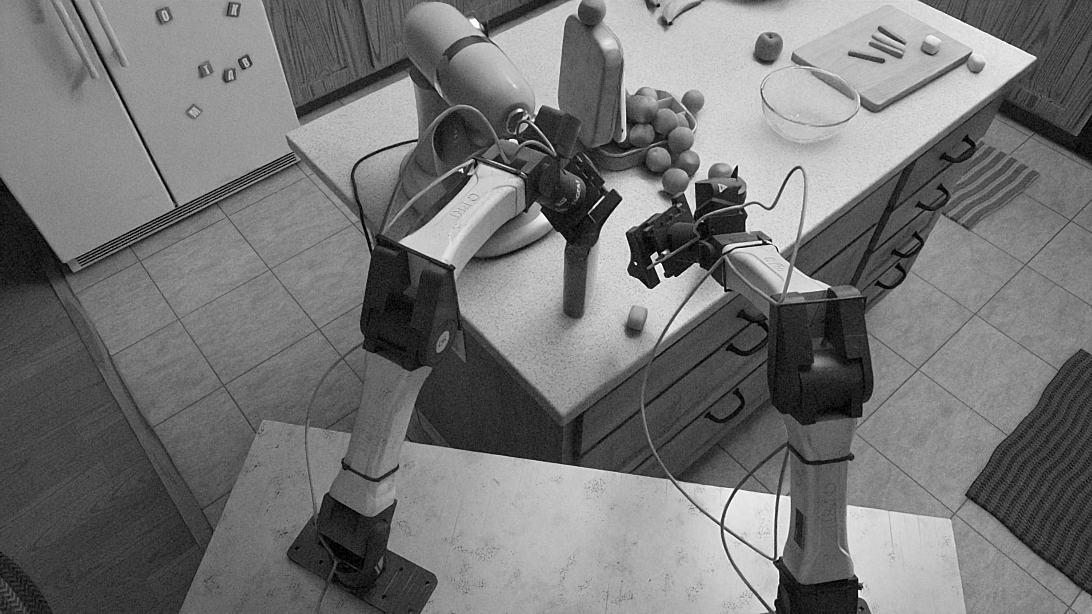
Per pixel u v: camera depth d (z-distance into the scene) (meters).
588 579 1.005
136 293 2.541
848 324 0.786
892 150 1.580
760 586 0.997
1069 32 2.671
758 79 1.734
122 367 2.357
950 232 2.690
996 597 1.903
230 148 2.633
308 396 2.288
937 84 1.721
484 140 1.266
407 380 0.847
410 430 2.215
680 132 1.498
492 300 1.339
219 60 2.411
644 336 1.288
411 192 1.466
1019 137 3.012
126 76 2.248
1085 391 2.270
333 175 1.543
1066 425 2.199
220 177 2.677
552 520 1.056
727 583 1.000
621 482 1.090
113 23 2.134
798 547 0.851
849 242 1.701
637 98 1.528
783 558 0.883
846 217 1.572
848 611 0.853
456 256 0.841
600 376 1.240
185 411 2.258
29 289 2.556
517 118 1.179
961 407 2.247
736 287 0.955
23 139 2.162
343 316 2.475
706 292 1.347
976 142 1.945
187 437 2.204
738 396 1.821
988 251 2.633
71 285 2.565
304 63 2.862
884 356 2.363
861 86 1.680
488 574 1.010
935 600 0.982
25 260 2.638
